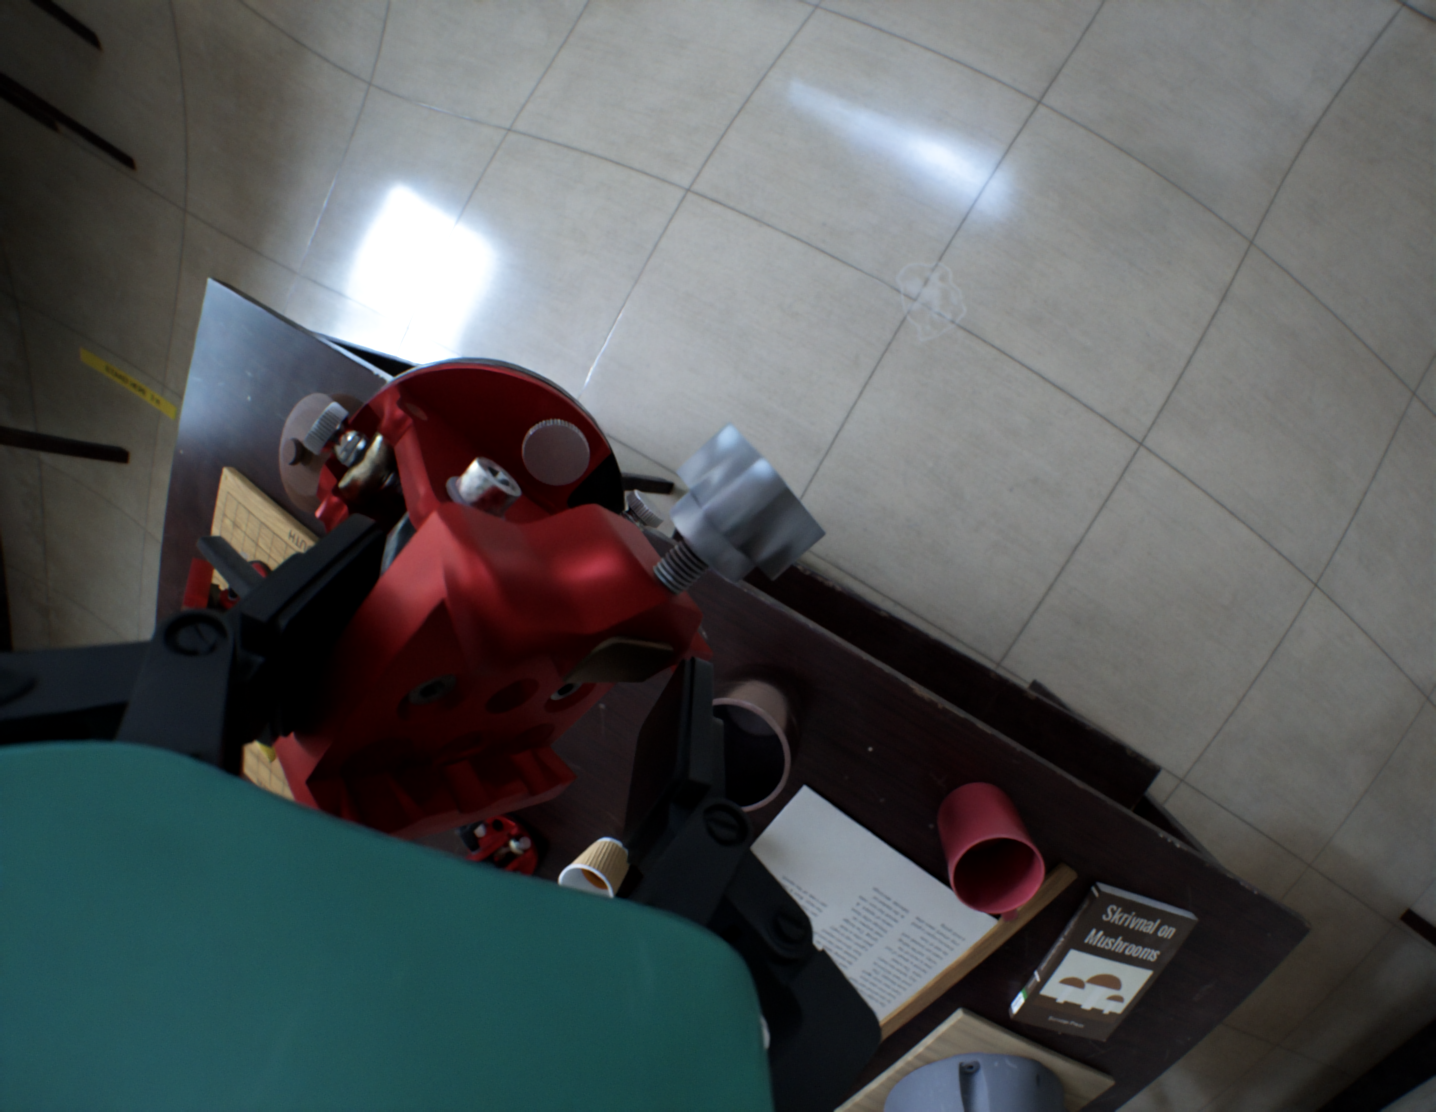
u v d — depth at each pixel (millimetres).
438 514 75
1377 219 875
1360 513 1040
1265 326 980
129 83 1087
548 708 134
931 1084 559
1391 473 1005
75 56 1090
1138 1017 557
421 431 114
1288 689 1155
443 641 82
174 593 581
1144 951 515
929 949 550
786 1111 68
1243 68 839
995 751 500
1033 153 957
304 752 81
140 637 1554
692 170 1038
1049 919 535
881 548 1190
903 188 1009
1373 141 842
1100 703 1215
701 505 93
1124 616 1165
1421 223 865
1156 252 978
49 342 1300
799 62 952
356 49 1004
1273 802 1222
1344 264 910
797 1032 80
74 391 1334
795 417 1146
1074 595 1168
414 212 1102
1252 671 1157
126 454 1360
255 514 512
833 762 519
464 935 50
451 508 76
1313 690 1148
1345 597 1089
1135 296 1008
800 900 551
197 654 56
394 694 83
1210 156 900
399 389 117
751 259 1076
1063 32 868
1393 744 1147
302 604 71
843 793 525
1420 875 1219
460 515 77
